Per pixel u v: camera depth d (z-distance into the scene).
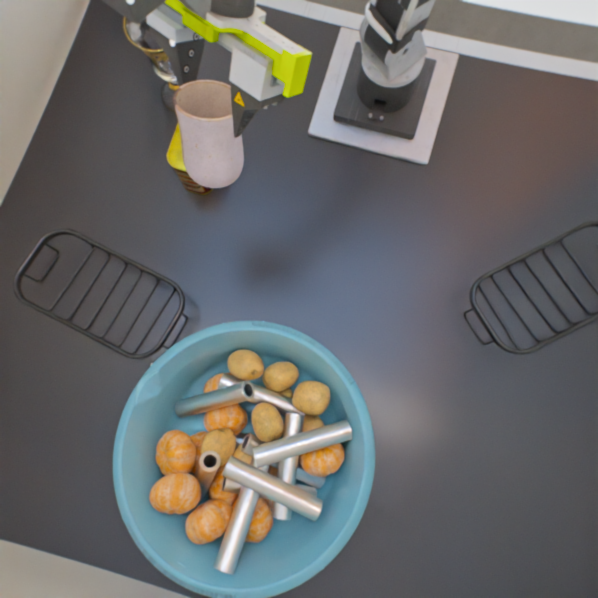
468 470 0.668
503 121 0.787
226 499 0.609
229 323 0.587
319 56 0.819
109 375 0.702
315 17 0.839
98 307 0.725
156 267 0.739
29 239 0.750
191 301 0.726
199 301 0.726
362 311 0.720
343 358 0.704
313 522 0.596
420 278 0.730
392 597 0.635
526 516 0.655
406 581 0.639
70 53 0.822
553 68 0.810
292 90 0.400
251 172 0.773
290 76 0.389
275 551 0.577
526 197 0.758
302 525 0.611
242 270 0.736
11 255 0.745
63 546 0.653
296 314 0.720
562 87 0.798
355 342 0.709
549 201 0.756
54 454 0.679
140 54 0.822
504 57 0.816
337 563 0.644
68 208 0.761
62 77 0.813
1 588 0.548
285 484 0.554
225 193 0.765
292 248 0.743
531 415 0.684
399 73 0.692
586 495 0.661
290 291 0.728
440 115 0.781
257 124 0.792
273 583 0.518
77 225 0.755
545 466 0.669
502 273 0.731
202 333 0.580
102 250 0.746
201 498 0.632
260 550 0.588
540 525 0.653
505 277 0.729
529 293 0.723
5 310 0.726
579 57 1.657
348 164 0.775
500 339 0.654
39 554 0.644
